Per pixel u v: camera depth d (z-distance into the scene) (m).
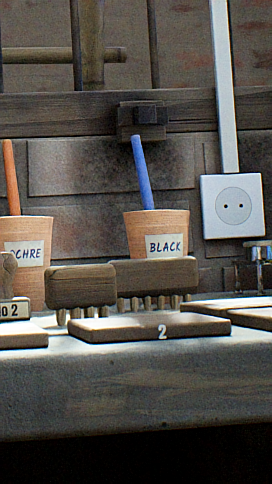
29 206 1.530
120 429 0.831
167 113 1.539
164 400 0.837
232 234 1.550
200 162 1.571
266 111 1.592
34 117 1.545
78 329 0.933
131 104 1.537
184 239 1.342
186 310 1.123
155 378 0.837
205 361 0.845
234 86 1.658
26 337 0.872
